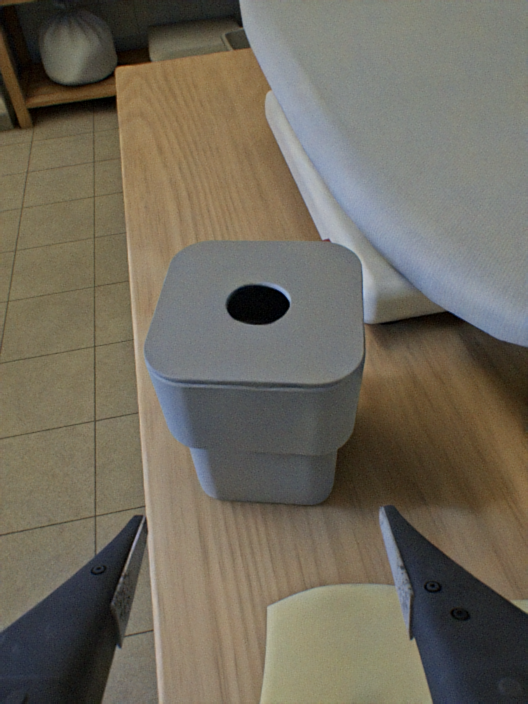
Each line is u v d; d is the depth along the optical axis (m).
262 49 0.494
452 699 0.131
